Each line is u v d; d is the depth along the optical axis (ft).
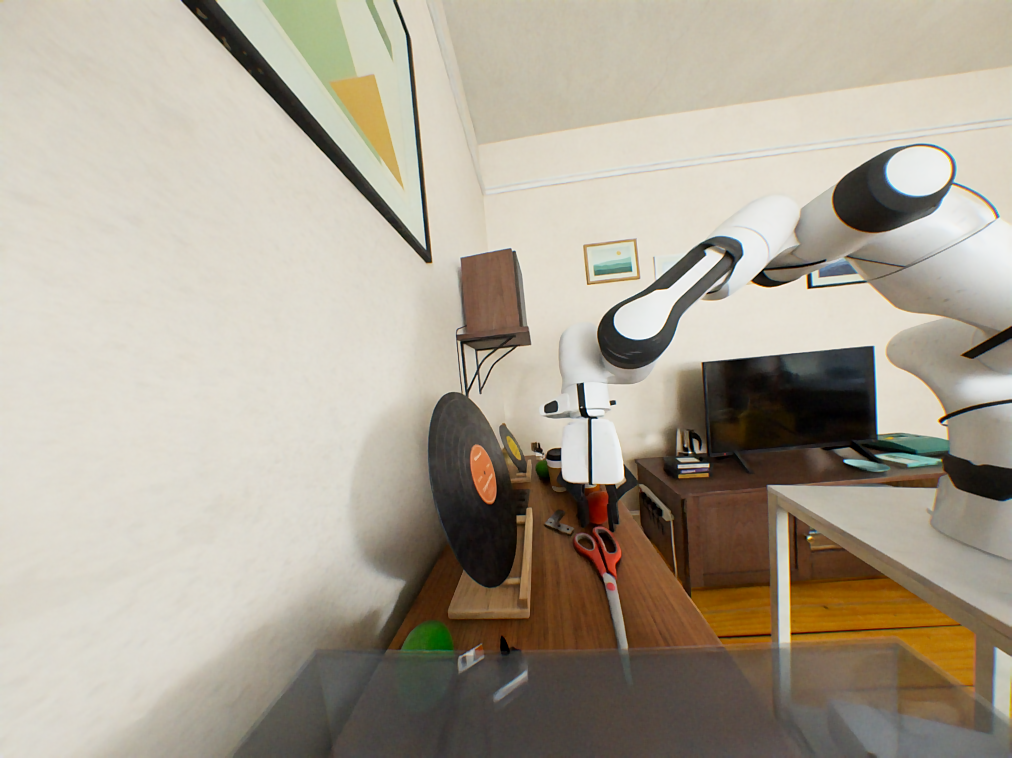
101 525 0.326
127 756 0.323
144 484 0.369
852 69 3.570
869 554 1.093
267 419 0.560
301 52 0.698
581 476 1.106
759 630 2.616
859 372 3.319
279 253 0.621
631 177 4.185
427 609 0.910
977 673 1.421
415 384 1.304
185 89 0.453
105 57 0.360
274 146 0.625
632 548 1.133
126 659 0.333
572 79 3.481
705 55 3.303
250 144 0.566
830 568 2.798
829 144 3.871
